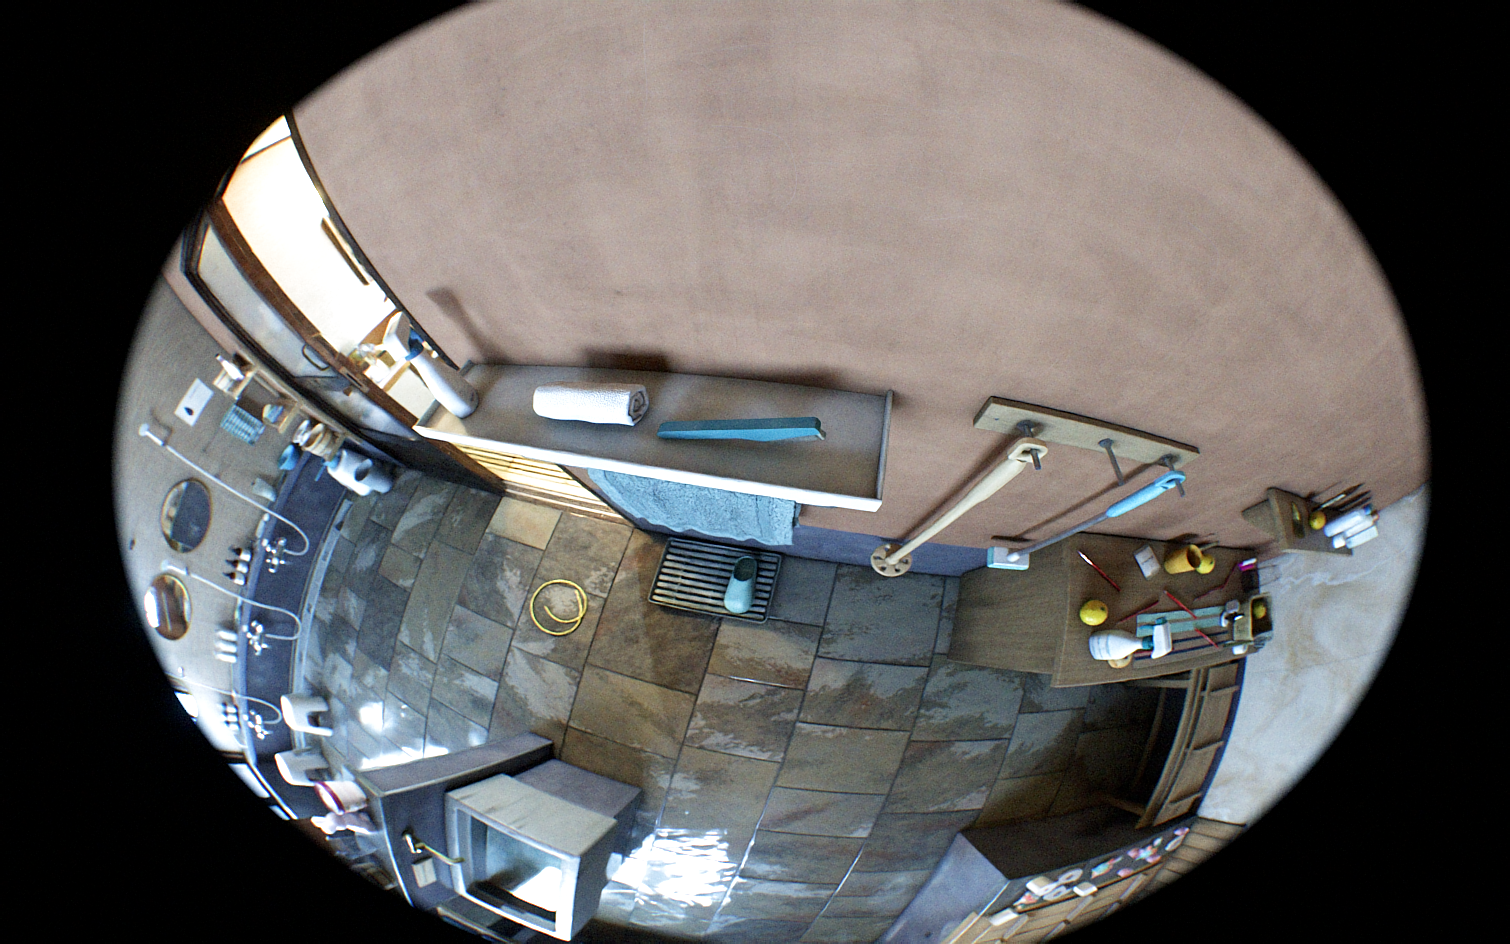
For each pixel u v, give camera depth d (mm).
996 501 680
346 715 857
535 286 356
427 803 336
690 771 997
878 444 420
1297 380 169
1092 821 512
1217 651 485
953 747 1007
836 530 1045
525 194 228
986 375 379
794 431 380
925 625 1313
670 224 269
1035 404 401
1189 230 128
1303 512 304
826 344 393
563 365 512
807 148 182
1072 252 207
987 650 927
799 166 200
